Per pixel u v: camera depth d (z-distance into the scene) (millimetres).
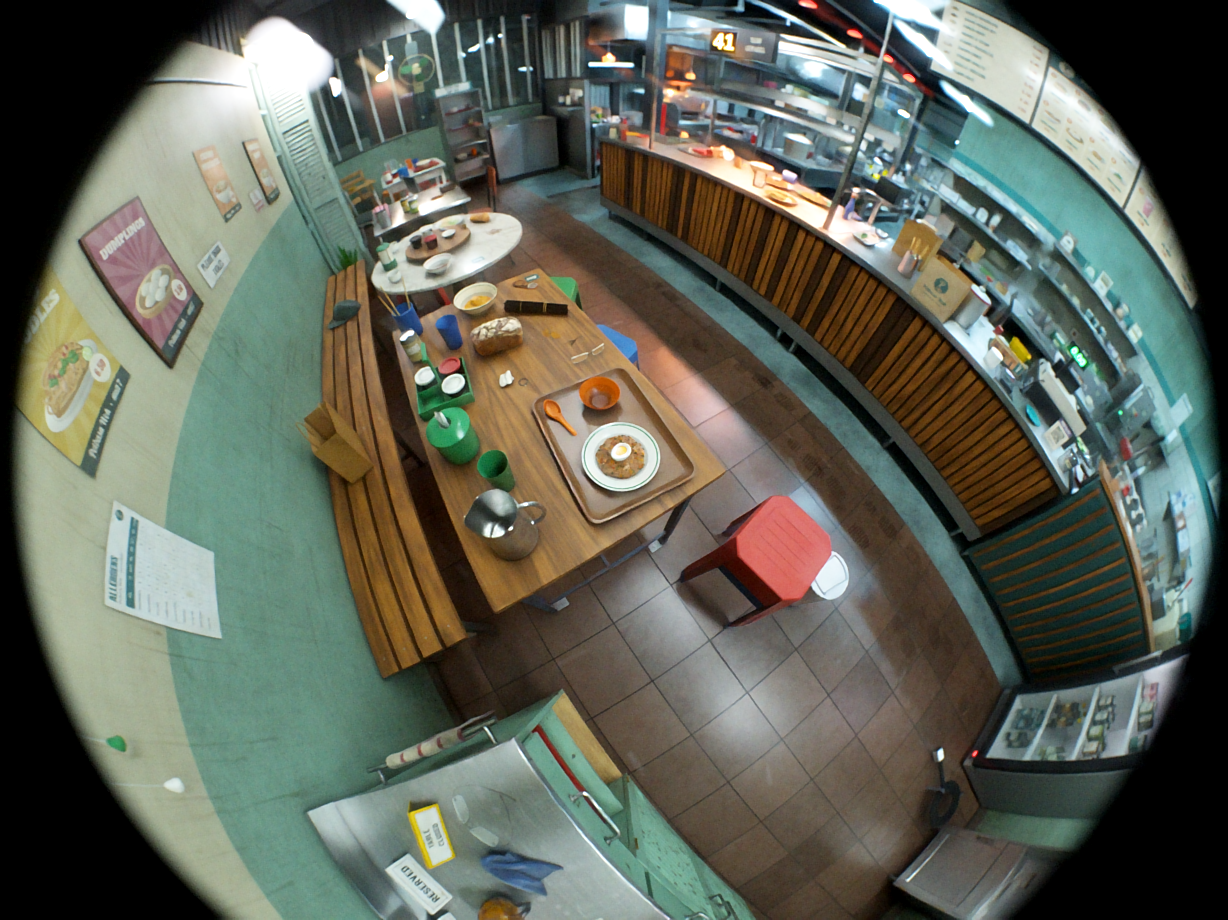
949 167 1420
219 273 620
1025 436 886
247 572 528
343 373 1467
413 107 3504
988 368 991
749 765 1065
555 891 309
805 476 1723
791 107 2194
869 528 1577
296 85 823
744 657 1305
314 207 1824
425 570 1034
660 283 2500
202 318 535
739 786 1019
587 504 837
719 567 1105
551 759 564
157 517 287
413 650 905
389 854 301
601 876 333
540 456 904
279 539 717
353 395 1393
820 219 1499
